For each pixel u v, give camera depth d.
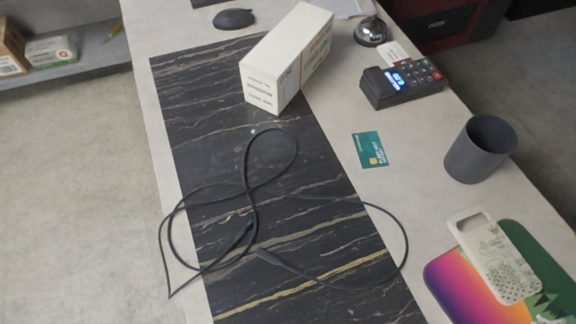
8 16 1.947
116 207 1.715
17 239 1.620
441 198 0.627
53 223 1.665
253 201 0.616
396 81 0.732
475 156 0.575
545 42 2.443
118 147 1.906
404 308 0.525
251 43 0.842
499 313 0.521
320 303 0.527
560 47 2.416
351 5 0.913
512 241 0.581
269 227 0.591
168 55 0.815
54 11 2.013
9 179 1.788
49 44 1.862
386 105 0.726
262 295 0.532
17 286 1.508
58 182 1.784
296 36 0.697
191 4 0.906
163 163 0.657
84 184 1.780
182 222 0.594
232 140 0.687
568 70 2.294
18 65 1.837
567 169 1.878
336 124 0.714
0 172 1.810
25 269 1.547
